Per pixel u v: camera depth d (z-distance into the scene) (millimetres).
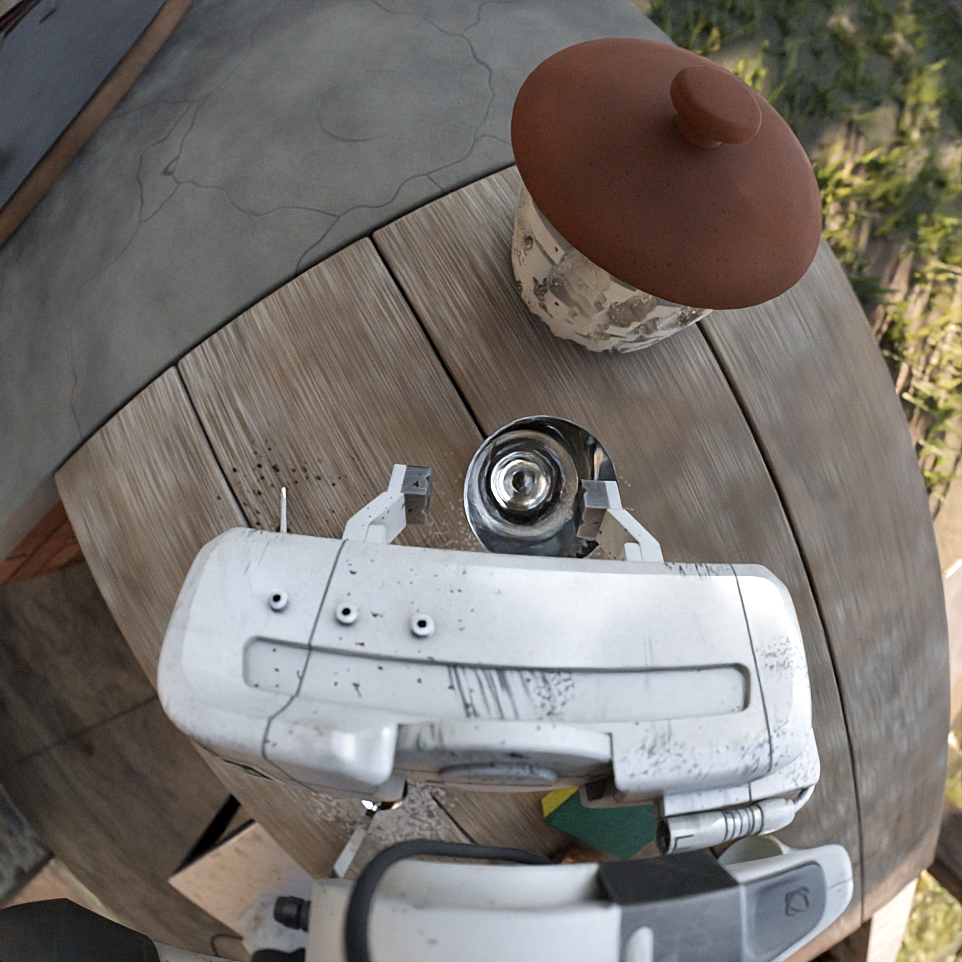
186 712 91
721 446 329
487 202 319
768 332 326
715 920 54
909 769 349
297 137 314
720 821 96
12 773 1163
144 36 277
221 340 319
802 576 334
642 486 329
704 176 151
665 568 146
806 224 160
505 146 317
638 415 327
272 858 506
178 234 315
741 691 116
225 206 315
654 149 151
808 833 348
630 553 159
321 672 115
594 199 158
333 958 54
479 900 66
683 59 154
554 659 121
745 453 329
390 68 312
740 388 327
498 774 100
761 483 330
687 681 119
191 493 323
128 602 325
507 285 322
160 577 325
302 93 311
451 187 320
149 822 1175
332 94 312
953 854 360
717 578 142
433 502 327
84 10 257
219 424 322
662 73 150
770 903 59
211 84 308
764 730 104
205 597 121
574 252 211
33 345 314
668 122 149
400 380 323
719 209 153
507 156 318
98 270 314
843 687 340
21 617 1138
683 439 328
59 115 270
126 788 1168
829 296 326
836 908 54
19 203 287
